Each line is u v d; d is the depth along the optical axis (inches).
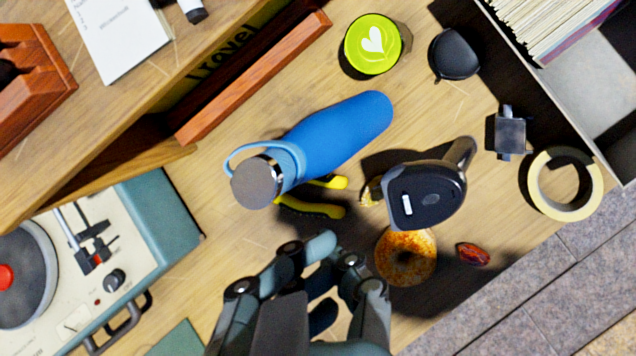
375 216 22.41
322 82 23.47
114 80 14.47
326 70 23.48
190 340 23.59
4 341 22.26
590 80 20.87
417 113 22.40
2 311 21.64
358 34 19.63
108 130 14.70
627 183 16.18
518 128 20.30
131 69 14.59
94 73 14.97
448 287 21.48
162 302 24.24
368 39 19.52
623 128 20.45
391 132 22.58
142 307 24.44
